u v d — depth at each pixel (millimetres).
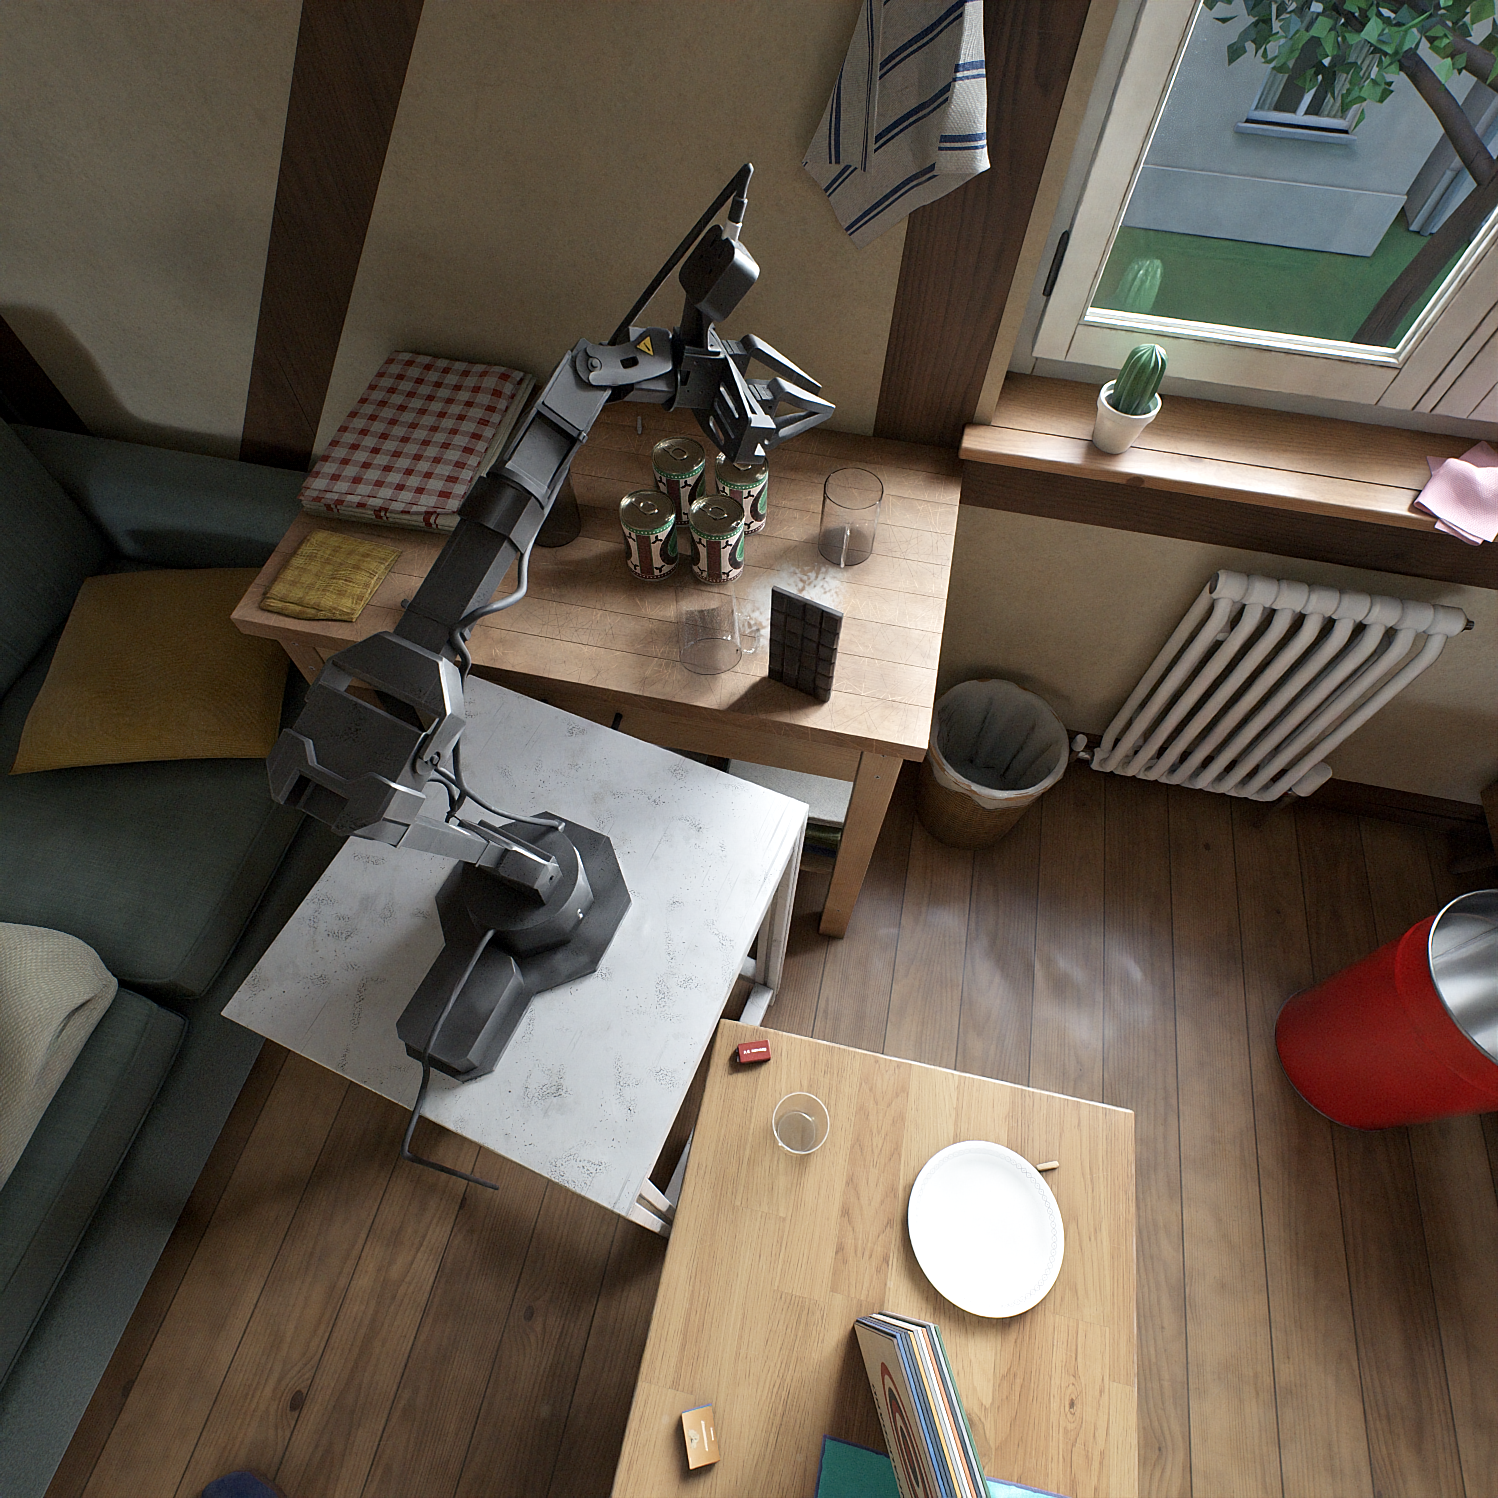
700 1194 1168
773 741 1207
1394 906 1866
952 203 1076
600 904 978
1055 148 1005
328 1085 1656
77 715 1414
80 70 1168
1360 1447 1397
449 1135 1614
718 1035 1274
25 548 1523
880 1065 1255
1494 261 1089
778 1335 1089
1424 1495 1367
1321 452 1305
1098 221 1147
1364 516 1255
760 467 1207
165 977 1335
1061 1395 1061
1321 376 1255
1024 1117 1222
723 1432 1039
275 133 1184
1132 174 1096
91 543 1658
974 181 1050
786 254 1175
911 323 1218
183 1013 1427
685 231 1178
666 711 1153
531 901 903
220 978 1457
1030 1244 1135
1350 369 1238
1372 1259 1531
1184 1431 1404
